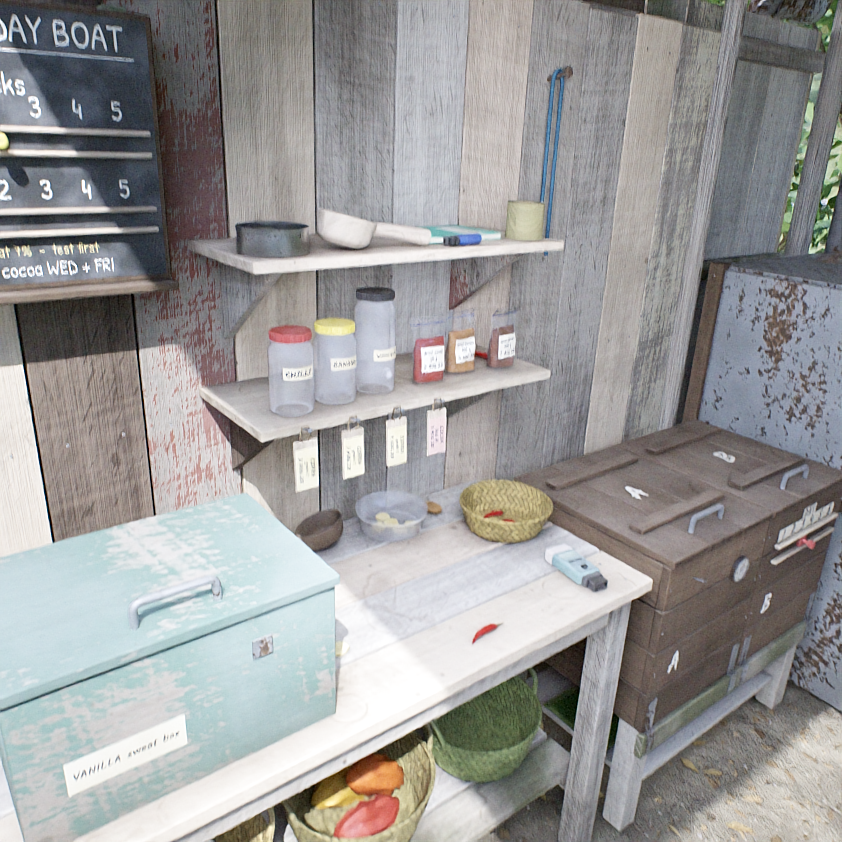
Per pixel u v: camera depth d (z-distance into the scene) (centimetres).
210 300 149.9
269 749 113.7
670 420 266.5
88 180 124.5
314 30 146.0
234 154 143.6
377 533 177.1
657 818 203.1
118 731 96.6
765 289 235.8
